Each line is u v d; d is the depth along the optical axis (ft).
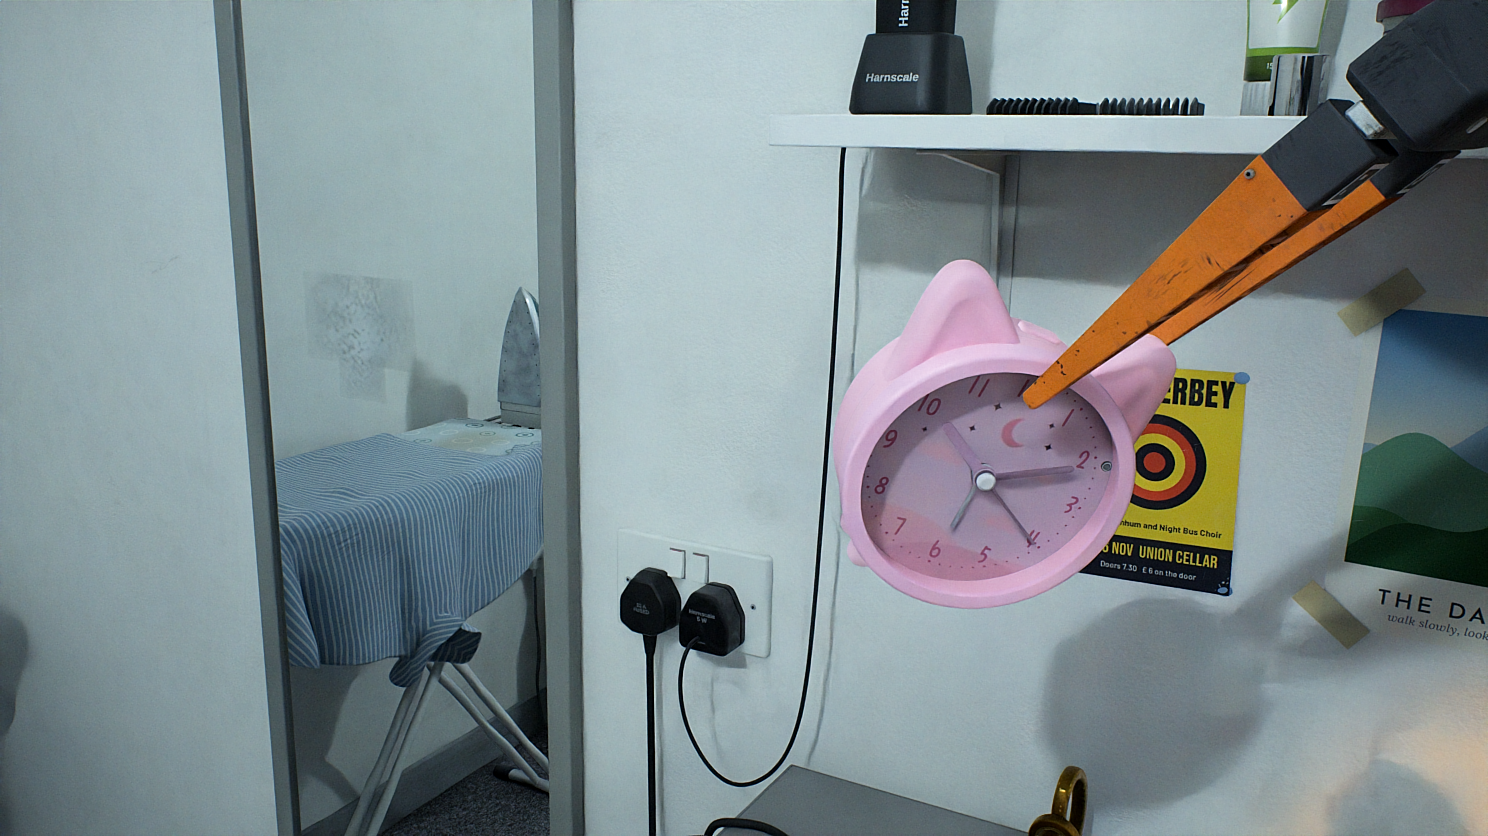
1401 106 1.020
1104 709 2.763
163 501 4.352
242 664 4.304
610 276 3.209
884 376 1.454
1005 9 2.578
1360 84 1.036
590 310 3.262
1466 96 0.994
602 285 3.227
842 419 1.518
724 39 2.915
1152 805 2.750
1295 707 2.555
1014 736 2.886
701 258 3.061
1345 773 2.531
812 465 3.017
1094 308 2.604
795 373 2.991
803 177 2.881
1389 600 2.423
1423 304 2.298
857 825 2.855
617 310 3.219
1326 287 2.376
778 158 2.904
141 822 4.819
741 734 3.281
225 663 4.352
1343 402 2.400
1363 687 2.482
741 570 3.143
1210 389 2.517
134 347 4.266
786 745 3.215
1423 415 2.333
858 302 2.872
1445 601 2.374
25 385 4.642
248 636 4.257
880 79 2.298
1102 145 1.997
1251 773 2.627
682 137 3.022
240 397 4.037
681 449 3.202
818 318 2.932
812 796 2.979
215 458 4.161
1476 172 2.219
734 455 3.124
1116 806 2.793
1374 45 1.034
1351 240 2.340
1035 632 2.810
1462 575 2.351
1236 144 1.898
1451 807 2.443
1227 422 2.512
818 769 3.179
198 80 3.847
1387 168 1.296
